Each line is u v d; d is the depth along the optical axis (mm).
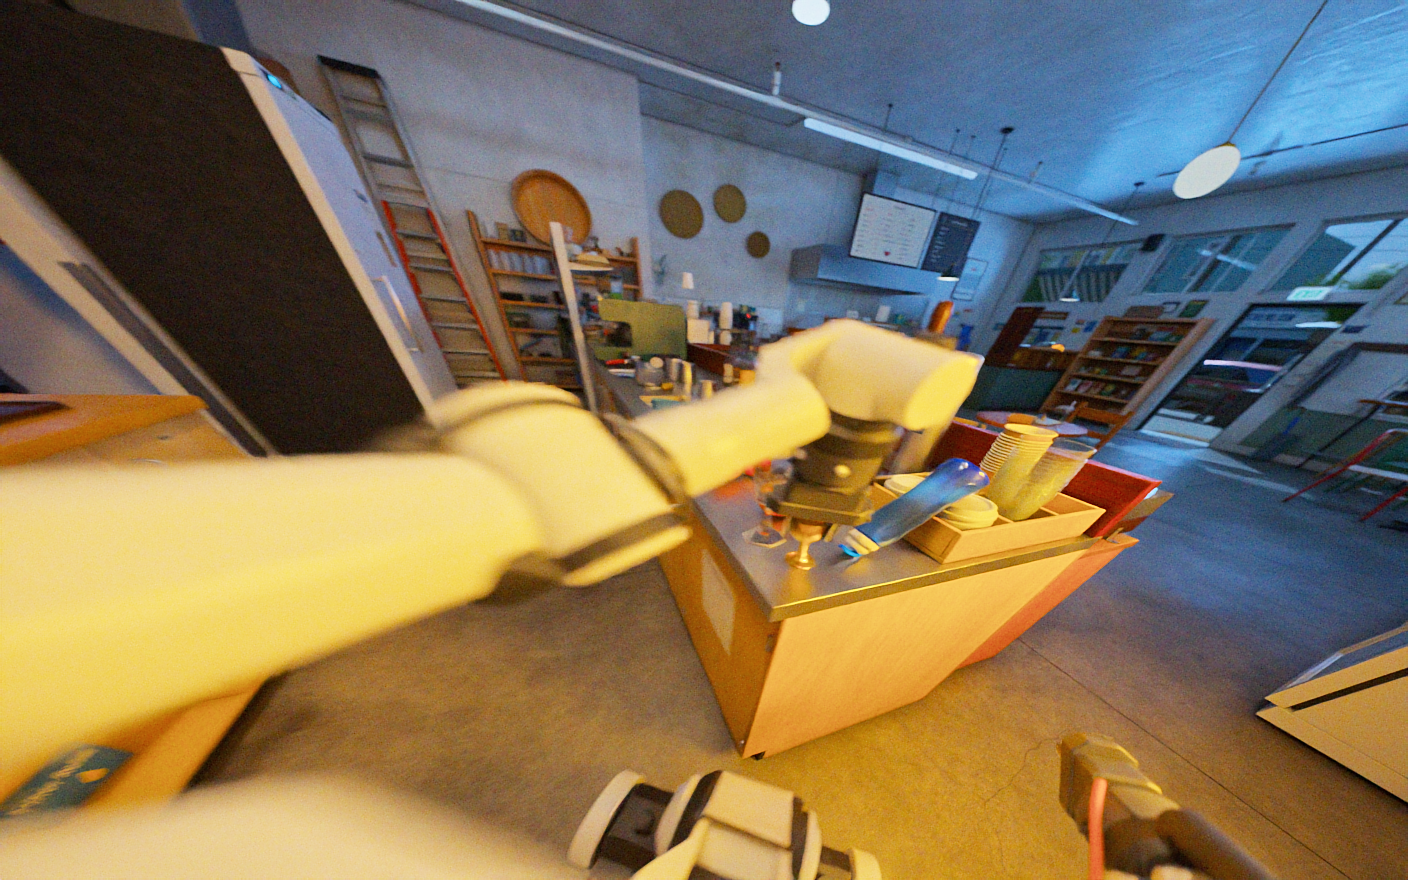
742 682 745
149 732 868
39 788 696
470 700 1102
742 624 651
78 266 1346
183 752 838
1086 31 2526
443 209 3595
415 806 865
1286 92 2913
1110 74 2894
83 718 85
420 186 3450
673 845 451
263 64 2682
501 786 915
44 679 77
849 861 714
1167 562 2202
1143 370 5751
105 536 87
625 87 3460
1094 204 5410
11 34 1082
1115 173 4464
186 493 101
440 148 3340
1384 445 3957
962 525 540
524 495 180
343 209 1594
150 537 92
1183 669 1449
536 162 3591
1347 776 1116
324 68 2824
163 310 1527
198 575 94
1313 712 1148
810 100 3582
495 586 172
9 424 731
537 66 3216
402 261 3632
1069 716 1221
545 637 1332
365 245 1716
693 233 4970
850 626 566
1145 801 313
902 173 5012
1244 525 2813
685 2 2591
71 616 79
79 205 1303
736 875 401
